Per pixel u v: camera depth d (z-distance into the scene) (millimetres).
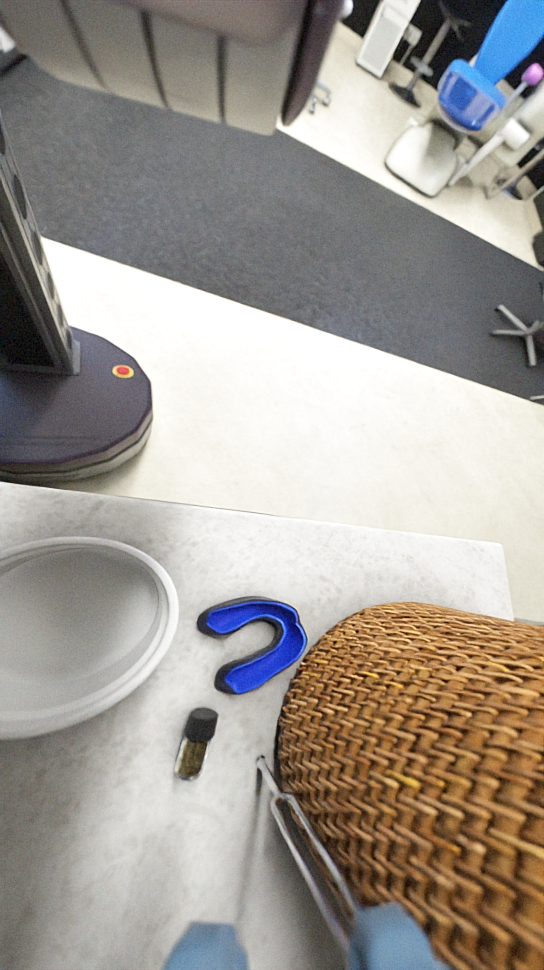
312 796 149
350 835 123
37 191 1276
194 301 1371
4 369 770
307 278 1694
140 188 1483
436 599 271
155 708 179
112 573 190
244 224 1661
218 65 80
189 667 191
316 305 1646
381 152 2564
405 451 1517
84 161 1418
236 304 1451
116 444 808
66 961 139
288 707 193
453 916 88
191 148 1718
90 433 791
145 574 194
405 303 1947
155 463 1076
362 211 2139
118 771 165
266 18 59
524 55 2399
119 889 151
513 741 106
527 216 3233
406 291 1997
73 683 160
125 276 1288
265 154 1954
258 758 187
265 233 1697
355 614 236
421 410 1660
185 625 198
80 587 182
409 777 116
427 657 156
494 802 97
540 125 2345
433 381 1781
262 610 211
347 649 193
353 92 2779
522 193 3501
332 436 1389
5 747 154
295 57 84
